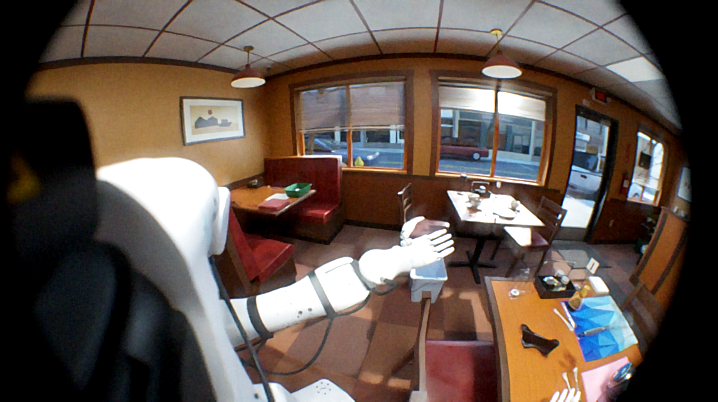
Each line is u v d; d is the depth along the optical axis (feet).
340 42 4.974
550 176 5.190
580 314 1.009
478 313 3.757
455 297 4.469
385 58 6.005
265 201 5.697
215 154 6.226
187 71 4.202
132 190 0.165
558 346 0.837
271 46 4.717
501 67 3.094
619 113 2.423
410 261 1.269
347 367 2.883
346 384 2.498
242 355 2.914
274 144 9.046
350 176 8.294
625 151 2.756
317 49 5.434
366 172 7.979
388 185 7.871
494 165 6.287
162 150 4.204
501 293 1.861
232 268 3.272
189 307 0.235
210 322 0.249
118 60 1.894
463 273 5.365
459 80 5.434
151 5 1.078
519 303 1.613
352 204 8.753
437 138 6.535
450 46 4.560
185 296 0.231
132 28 1.317
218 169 6.462
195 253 0.265
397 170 7.767
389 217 8.360
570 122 4.076
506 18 2.185
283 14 3.043
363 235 8.220
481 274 5.155
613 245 3.922
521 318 1.399
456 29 3.433
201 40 3.173
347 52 5.840
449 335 3.348
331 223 7.534
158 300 0.187
